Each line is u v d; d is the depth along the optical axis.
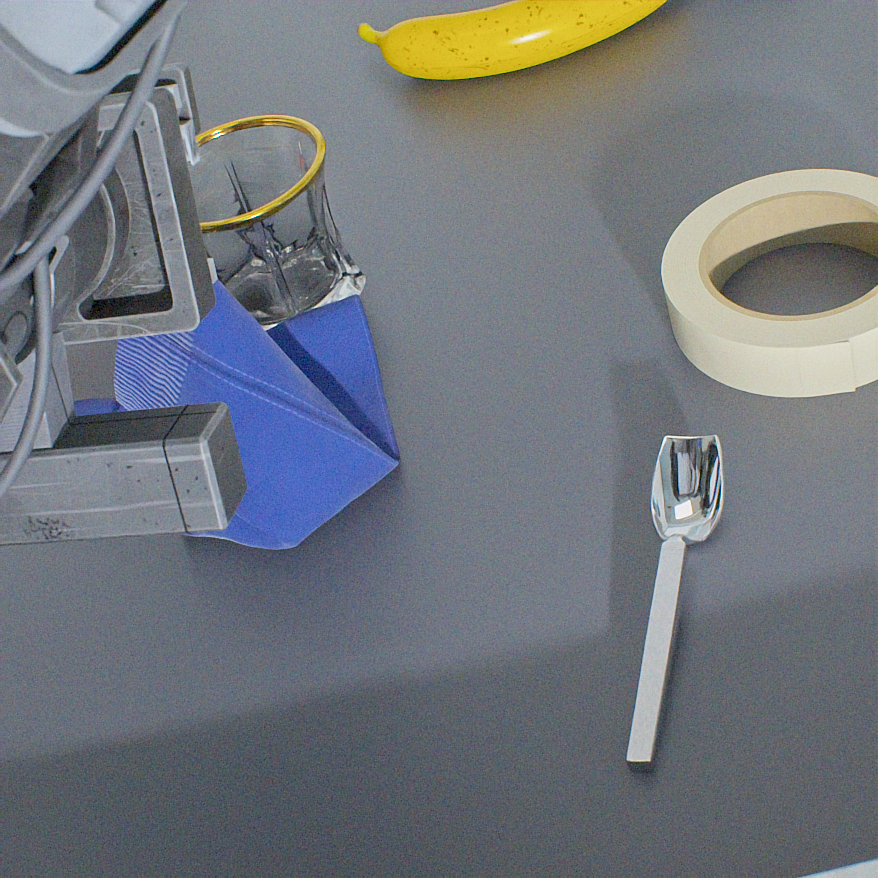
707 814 0.516
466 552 0.624
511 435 0.664
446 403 0.688
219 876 0.544
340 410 0.695
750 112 0.784
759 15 0.846
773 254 0.704
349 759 0.568
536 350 0.697
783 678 0.546
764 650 0.557
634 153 0.783
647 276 0.714
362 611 0.616
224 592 0.641
